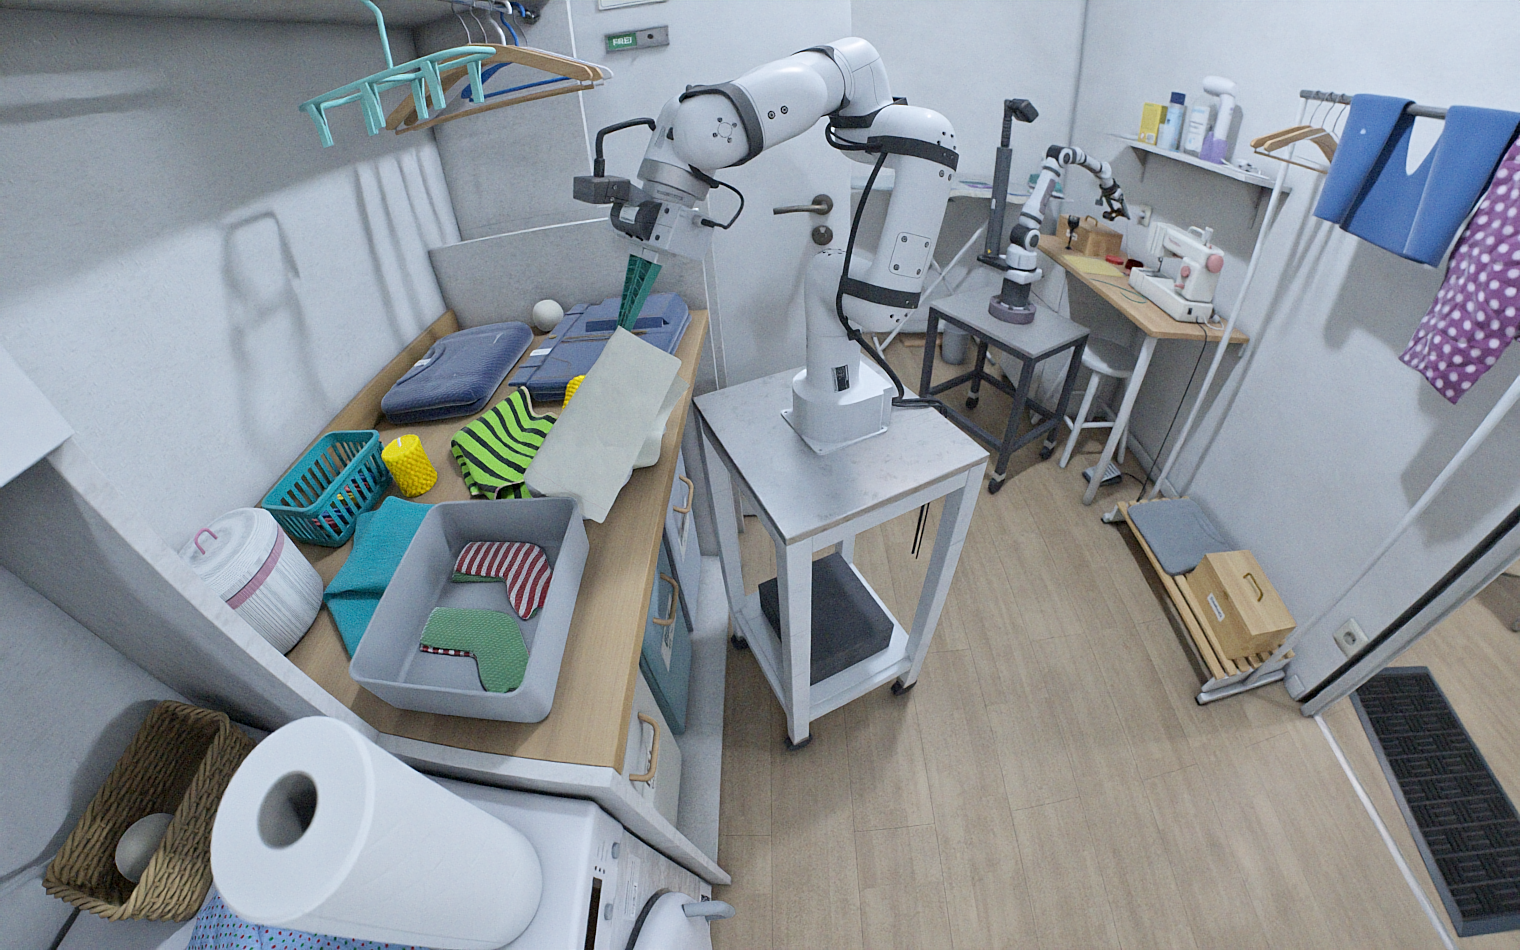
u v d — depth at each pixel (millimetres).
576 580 518
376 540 543
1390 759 833
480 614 487
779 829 1023
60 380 276
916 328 2715
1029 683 1268
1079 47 1875
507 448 705
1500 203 426
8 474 114
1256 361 1272
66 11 215
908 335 2890
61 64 226
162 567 201
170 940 213
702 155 426
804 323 1363
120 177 310
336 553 564
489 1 609
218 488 480
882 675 1123
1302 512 1106
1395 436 798
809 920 856
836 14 878
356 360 770
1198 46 1202
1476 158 440
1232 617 1112
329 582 525
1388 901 599
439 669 441
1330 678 981
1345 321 919
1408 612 765
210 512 465
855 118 531
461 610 491
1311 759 914
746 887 918
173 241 390
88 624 279
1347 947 565
